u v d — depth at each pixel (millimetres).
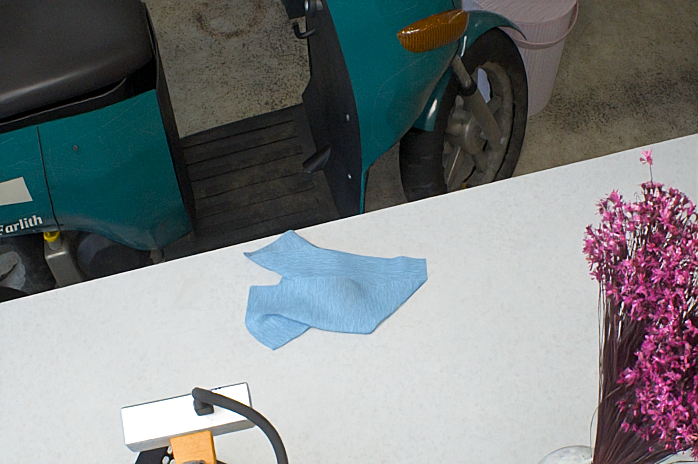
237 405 480
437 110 1620
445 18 1314
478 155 1898
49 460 740
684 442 409
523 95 1910
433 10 1288
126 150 1341
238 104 2242
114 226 1454
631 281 401
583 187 926
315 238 891
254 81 2295
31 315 837
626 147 2126
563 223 896
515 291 845
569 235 886
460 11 1358
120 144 1327
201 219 1675
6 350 812
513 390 779
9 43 1246
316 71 1749
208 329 826
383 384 786
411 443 750
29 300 848
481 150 1903
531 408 767
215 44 2396
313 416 768
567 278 853
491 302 838
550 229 892
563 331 816
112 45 1270
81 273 1625
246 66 2334
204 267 871
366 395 780
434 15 1293
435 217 904
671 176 934
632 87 2263
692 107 2216
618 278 411
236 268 869
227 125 1844
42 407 773
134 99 1304
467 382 785
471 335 816
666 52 2355
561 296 840
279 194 1704
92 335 822
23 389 785
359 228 897
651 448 391
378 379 790
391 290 839
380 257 872
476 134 1803
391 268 863
